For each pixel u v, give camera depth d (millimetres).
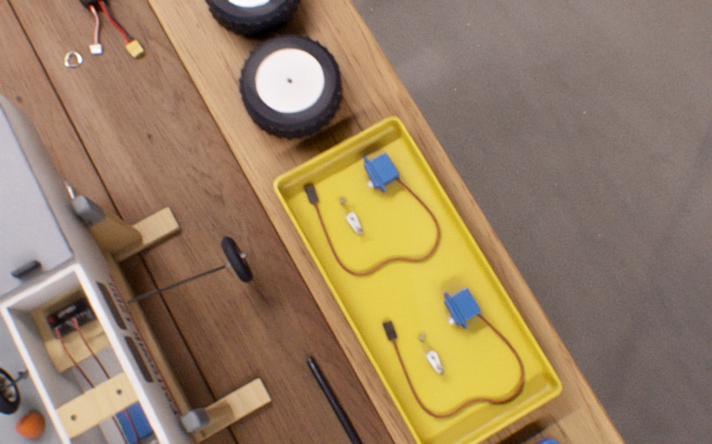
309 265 611
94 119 952
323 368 889
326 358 891
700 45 1933
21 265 662
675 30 1942
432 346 595
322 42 651
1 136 692
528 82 1914
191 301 905
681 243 1829
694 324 1789
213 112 638
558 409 588
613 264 1819
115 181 936
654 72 1919
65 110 960
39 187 680
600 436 583
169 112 954
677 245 1828
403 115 637
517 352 594
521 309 603
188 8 657
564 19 1949
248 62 613
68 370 721
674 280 1811
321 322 900
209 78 644
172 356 892
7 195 678
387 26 1947
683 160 1871
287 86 610
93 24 979
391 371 591
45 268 661
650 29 1943
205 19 655
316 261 592
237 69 646
